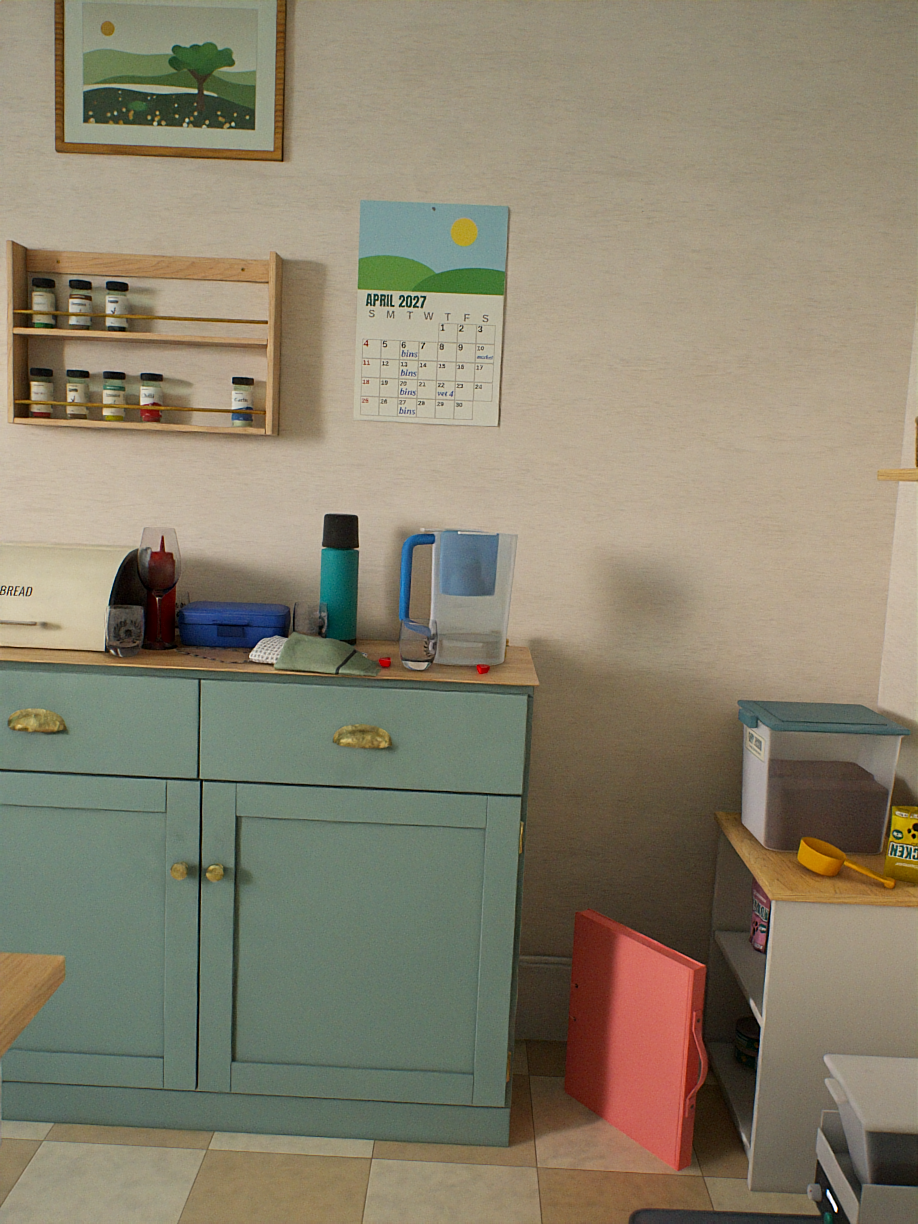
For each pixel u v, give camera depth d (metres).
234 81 2.134
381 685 1.879
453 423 2.216
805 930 1.829
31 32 2.140
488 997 1.927
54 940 1.938
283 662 1.864
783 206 2.153
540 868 2.339
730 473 2.223
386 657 1.970
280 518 2.253
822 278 2.169
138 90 2.140
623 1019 2.031
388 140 2.152
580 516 2.240
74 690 1.871
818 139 2.136
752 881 2.213
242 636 2.063
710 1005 2.273
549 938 2.359
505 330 2.195
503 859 1.894
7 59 2.147
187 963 1.931
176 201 2.176
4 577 1.993
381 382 2.208
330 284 2.190
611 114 2.138
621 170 2.151
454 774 1.877
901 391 2.195
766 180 2.148
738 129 2.136
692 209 2.158
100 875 1.920
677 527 2.239
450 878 1.908
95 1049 1.963
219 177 2.168
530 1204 1.833
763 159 2.143
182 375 2.220
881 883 1.870
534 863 2.338
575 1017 2.138
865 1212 1.525
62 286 2.202
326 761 1.878
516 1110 2.103
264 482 2.244
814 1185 1.676
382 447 2.230
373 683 1.878
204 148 2.149
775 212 2.155
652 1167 1.947
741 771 2.302
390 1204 1.817
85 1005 1.952
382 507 2.246
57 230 2.188
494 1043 1.938
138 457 2.243
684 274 2.174
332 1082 1.954
